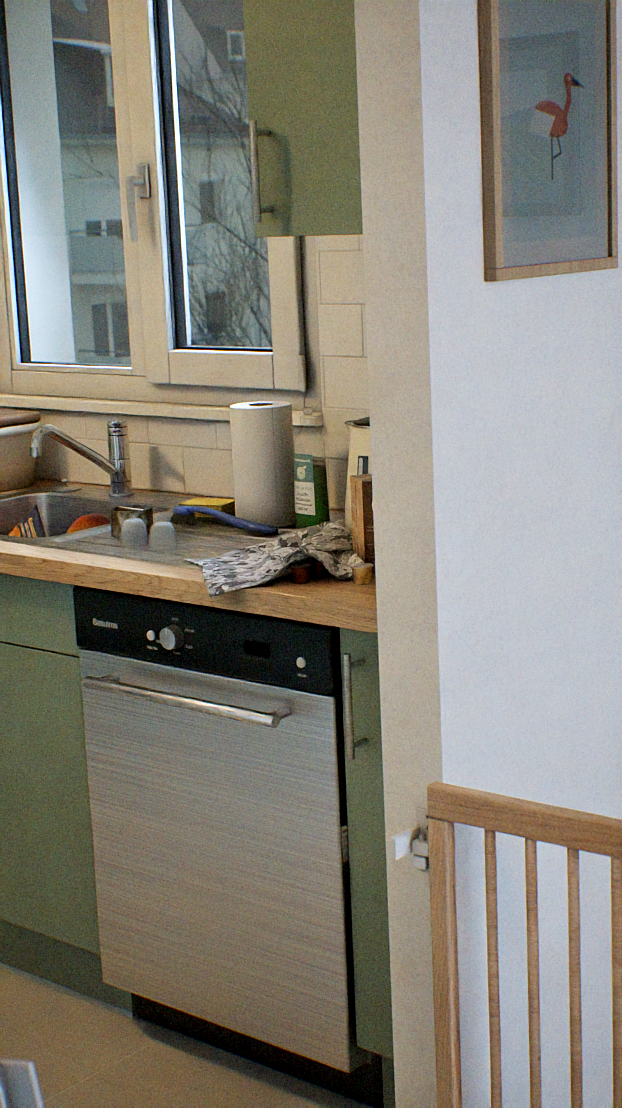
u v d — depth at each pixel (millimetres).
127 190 3577
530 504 2387
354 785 2760
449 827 2274
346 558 2903
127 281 3736
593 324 2465
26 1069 1239
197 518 3406
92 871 3227
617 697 2616
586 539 2506
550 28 2288
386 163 2173
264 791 2877
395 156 2162
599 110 2398
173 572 2928
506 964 2453
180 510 3339
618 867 2118
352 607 2644
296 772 2821
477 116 2209
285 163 2949
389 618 2302
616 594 2585
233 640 2855
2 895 3423
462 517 2269
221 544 3171
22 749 3299
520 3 2232
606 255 2449
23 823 3338
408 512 2249
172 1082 3082
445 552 2248
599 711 2580
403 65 2129
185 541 3204
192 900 3042
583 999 2626
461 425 2247
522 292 2323
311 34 2864
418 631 2274
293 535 3041
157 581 2915
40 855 3321
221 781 2940
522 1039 2505
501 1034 2461
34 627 3210
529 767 2449
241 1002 3007
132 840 3119
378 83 2159
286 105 2925
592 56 2371
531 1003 2236
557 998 2568
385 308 2214
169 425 3709
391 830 2367
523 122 2263
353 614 2645
